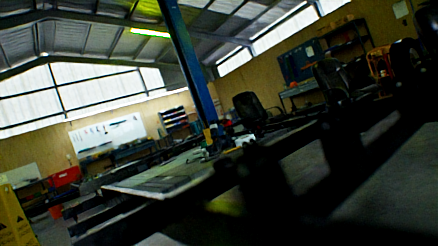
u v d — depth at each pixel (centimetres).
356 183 81.4
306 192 69.2
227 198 281.0
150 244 232.5
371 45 641.4
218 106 1184.8
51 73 854.7
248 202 68.4
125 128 949.3
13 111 803.0
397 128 103.2
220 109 1182.7
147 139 970.2
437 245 35.8
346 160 81.7
